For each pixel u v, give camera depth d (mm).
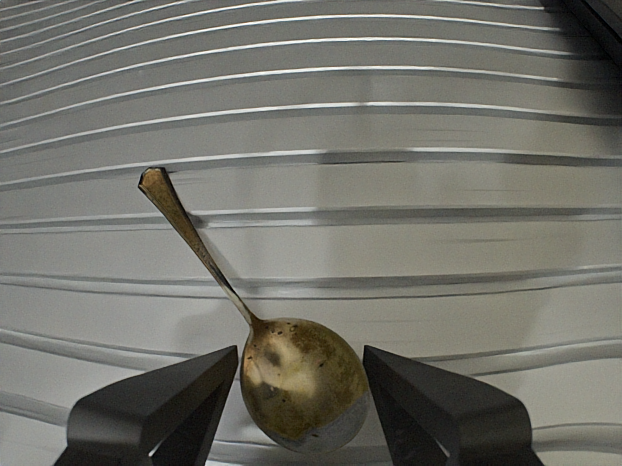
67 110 257
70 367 154
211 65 245
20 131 253
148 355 166
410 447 92
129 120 230
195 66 248
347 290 170
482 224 163
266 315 157
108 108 241
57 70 298
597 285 139
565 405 118
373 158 198
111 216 194
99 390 73
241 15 277
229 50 255
